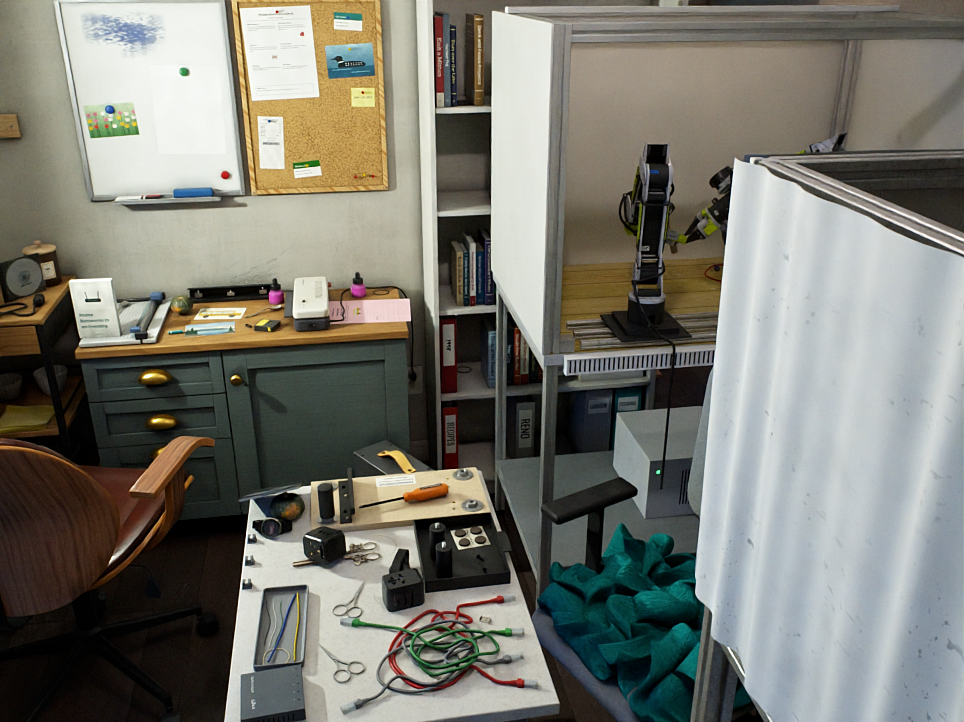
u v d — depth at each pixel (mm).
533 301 2240
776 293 1037
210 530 3073
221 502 2930
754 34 1968
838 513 930
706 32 1957
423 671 1486
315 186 3013
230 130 2893
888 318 814
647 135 2741
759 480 1118
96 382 2692
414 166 3057
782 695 1093
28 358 3085
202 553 2949
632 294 2280
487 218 3153
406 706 1415
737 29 1966
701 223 2472
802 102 2785
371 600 1654
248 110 2878
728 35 1959
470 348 3343
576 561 2539
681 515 2755
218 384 2764
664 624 1887
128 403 2737
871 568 872
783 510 1039
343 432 2916
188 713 2313
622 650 1744
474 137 3031
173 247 3022
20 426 2745
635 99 2690
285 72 2852
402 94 2955
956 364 718
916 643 800
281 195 3016
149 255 3018
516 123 2297
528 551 2610
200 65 2800
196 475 2884
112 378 2704
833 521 944
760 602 1105
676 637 1761
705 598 1318
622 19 2560
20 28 2682
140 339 2680
